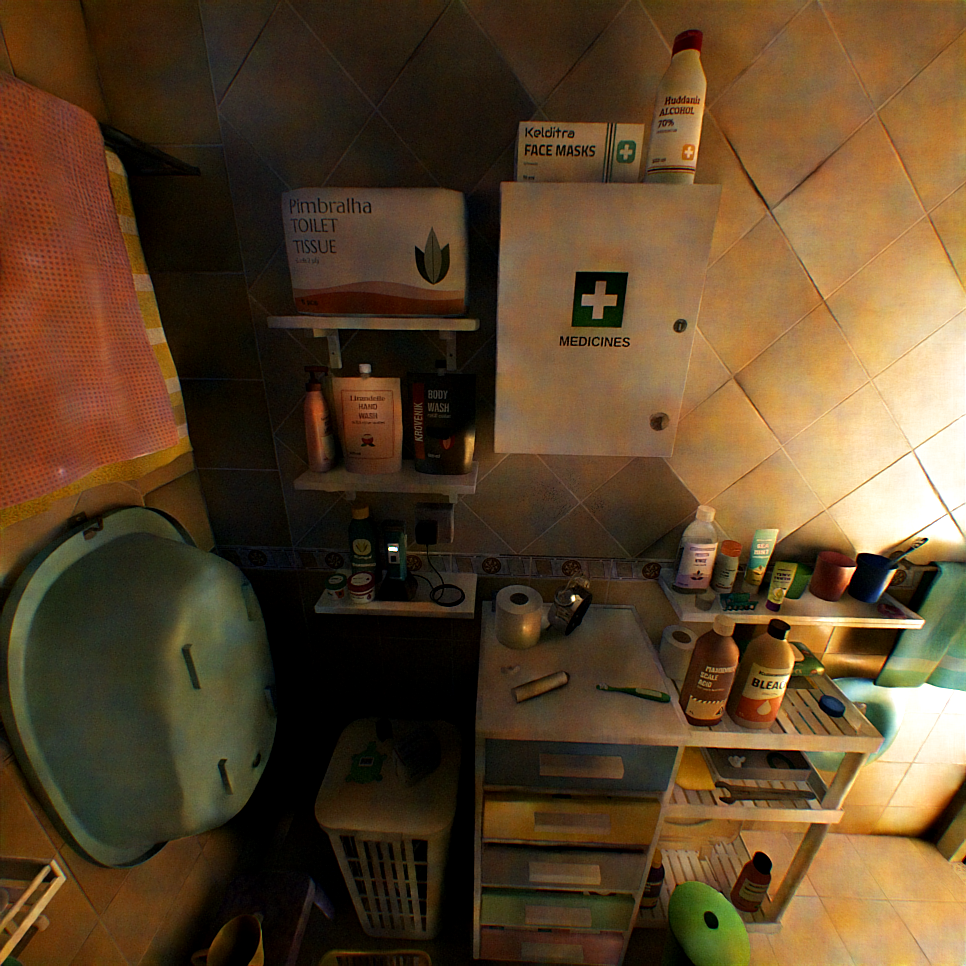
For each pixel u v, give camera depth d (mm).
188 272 824
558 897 949
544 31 671
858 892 1246
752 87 687
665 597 1064
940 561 954
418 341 855
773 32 660
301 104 717
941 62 665
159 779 696
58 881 548
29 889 513
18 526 611
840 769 930
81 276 519
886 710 1105
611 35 669
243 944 965
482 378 879
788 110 696
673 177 671
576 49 677
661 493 959
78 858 711
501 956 1053
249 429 938
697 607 940
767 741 876
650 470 940
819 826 987
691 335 709
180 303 844
